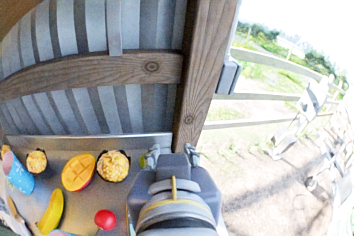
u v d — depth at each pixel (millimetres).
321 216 707
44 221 157
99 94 332
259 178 1284
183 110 325
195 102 315
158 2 217
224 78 282
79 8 187
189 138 404
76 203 260
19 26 118
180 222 71
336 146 1699
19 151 299
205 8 182
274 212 972
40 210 195
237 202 1087
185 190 110
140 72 273
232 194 1150
